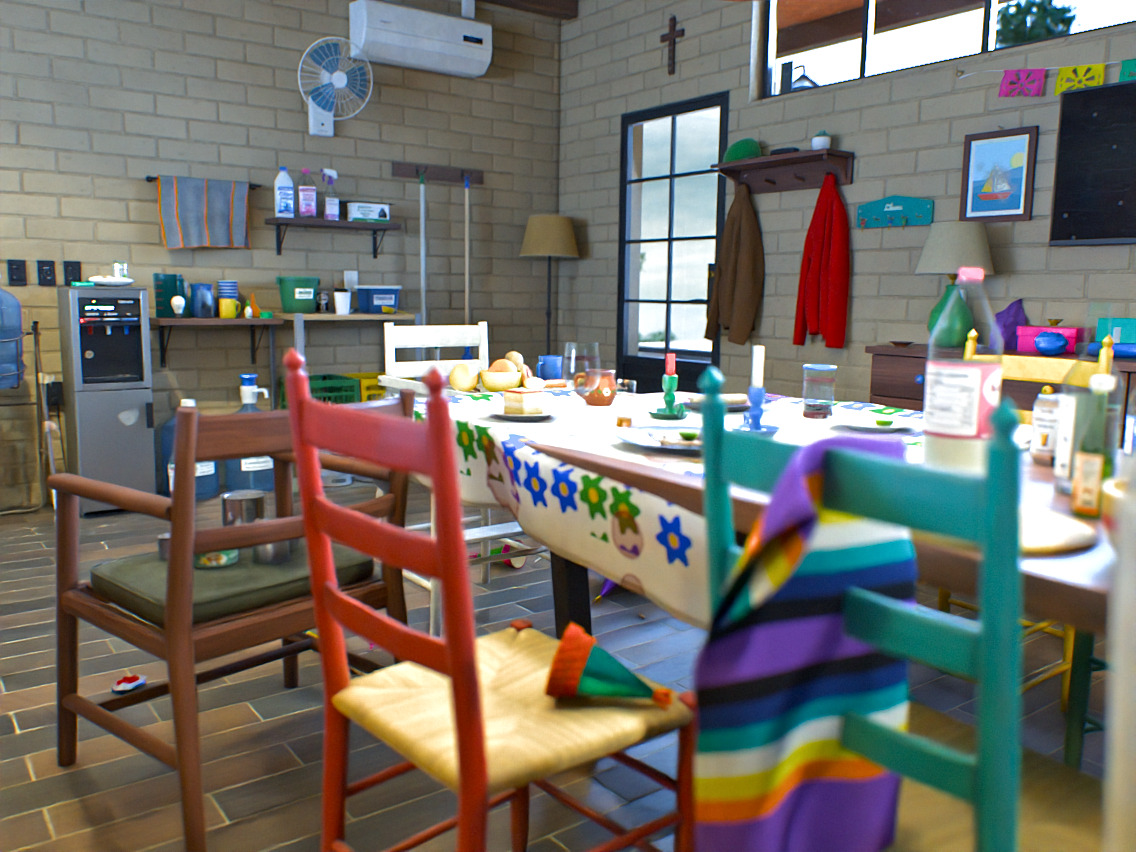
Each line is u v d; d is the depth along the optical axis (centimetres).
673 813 141.0
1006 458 79.0
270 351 507.5
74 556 201.5
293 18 496.2
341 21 511.6
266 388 511.2
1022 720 236.4
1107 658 278.1
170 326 459.7
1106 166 333.6
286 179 490.9
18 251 434.7
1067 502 136.2
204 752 214.2
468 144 566.7
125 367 441.1
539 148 597.0
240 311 498.0
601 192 574.4
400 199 544.9
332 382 491.1
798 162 445.6
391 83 533.0
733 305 473.0
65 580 201.0
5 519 424.5
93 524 417.8
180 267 477.8
